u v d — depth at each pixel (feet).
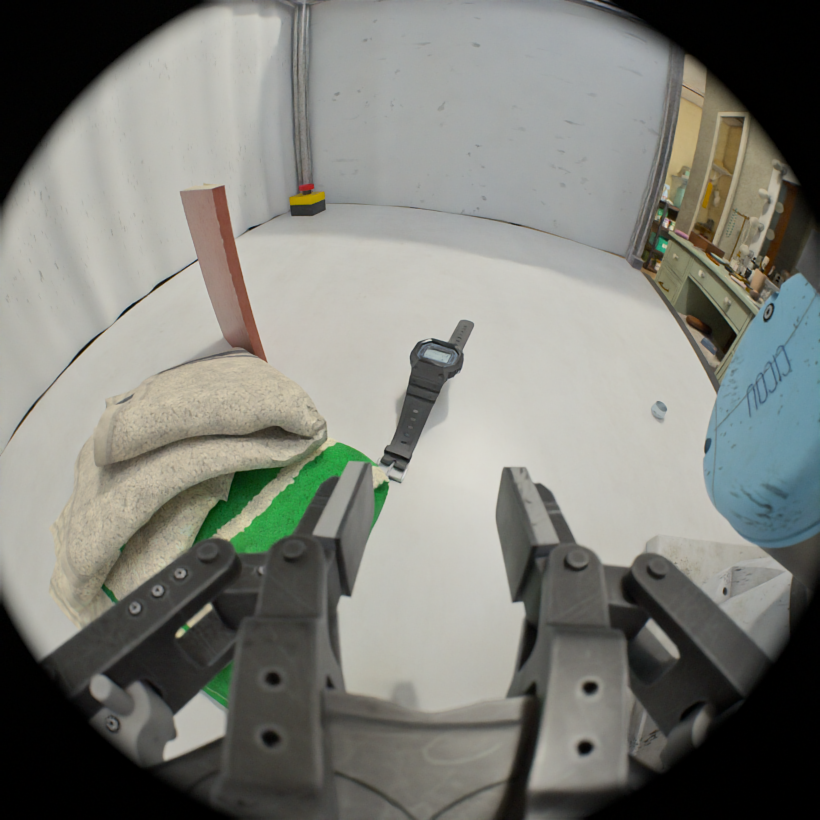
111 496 0.359
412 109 1.788
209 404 0.467
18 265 0.525
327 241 1.765
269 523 0.518
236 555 0.182
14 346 0.624
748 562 0.356
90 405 0.817
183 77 0.828
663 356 1.128
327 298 1.262
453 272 1.473
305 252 1.642
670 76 0.756
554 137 1.639
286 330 1.103
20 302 0.601
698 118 4.734
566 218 2.072
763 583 0.264
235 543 0.488
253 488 0.572
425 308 1.221
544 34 0.985
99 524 0.321
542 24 0.915
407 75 1.557
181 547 0.427
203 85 0.987
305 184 2.166
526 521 0.223
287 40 1.250
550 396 0.918
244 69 1.158
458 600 0.536
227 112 1.294
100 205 0.872
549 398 0.912
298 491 0.565
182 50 0.661
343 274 1.423
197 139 1.239
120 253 1.131
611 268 1.822
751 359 0.214
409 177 2.253
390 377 0.946
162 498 0.387
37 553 0.408
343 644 0.468
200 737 0.270
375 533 0.630
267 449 0.543
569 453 0.777
